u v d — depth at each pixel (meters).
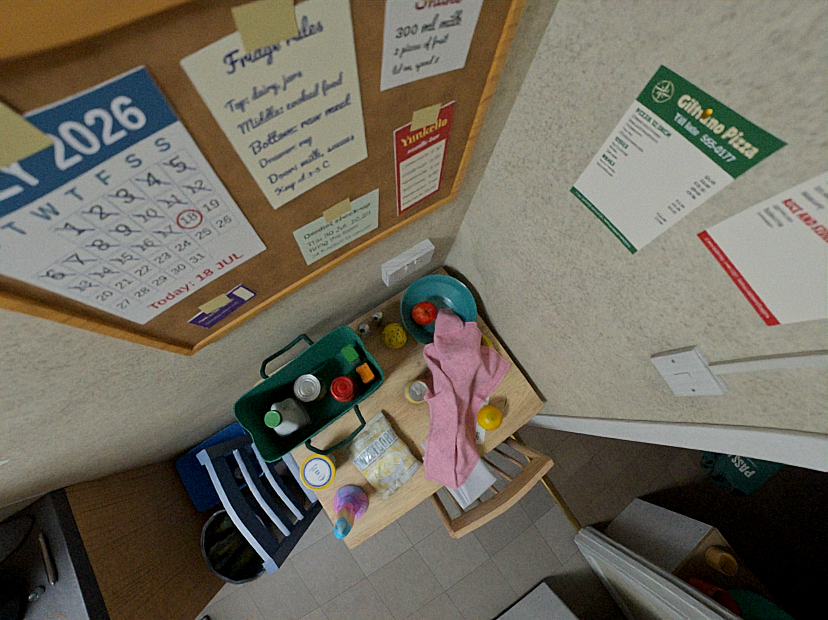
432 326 0.959
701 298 0.360
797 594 1.384
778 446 0.344
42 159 0.164
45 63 0.136
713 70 0.236
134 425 0.649
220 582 0.974
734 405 0.384
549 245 0.576
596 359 0.630
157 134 0.200
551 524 1.467
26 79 0.137
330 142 0.315
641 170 0.344
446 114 0.378
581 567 1.407
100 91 0.156
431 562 1.412
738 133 0.243
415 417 0.892
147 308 0.355
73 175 0.183
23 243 0.195
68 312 0.273
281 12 0.178
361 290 0.814
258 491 0.838
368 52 0.244
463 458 0.795
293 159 0.306
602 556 1.222
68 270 0.239
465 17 0.257
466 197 0.682
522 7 0.272
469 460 0.815
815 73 0.202
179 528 0.970
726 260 0.308
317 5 0.186
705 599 0.829
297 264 0.496
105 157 0.188
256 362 0.805
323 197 0.391
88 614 0.581
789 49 0.204
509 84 0.403
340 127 0.304
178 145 0.218
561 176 0.461
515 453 1.561
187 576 0.867
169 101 0.187
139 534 0.807
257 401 0.768
